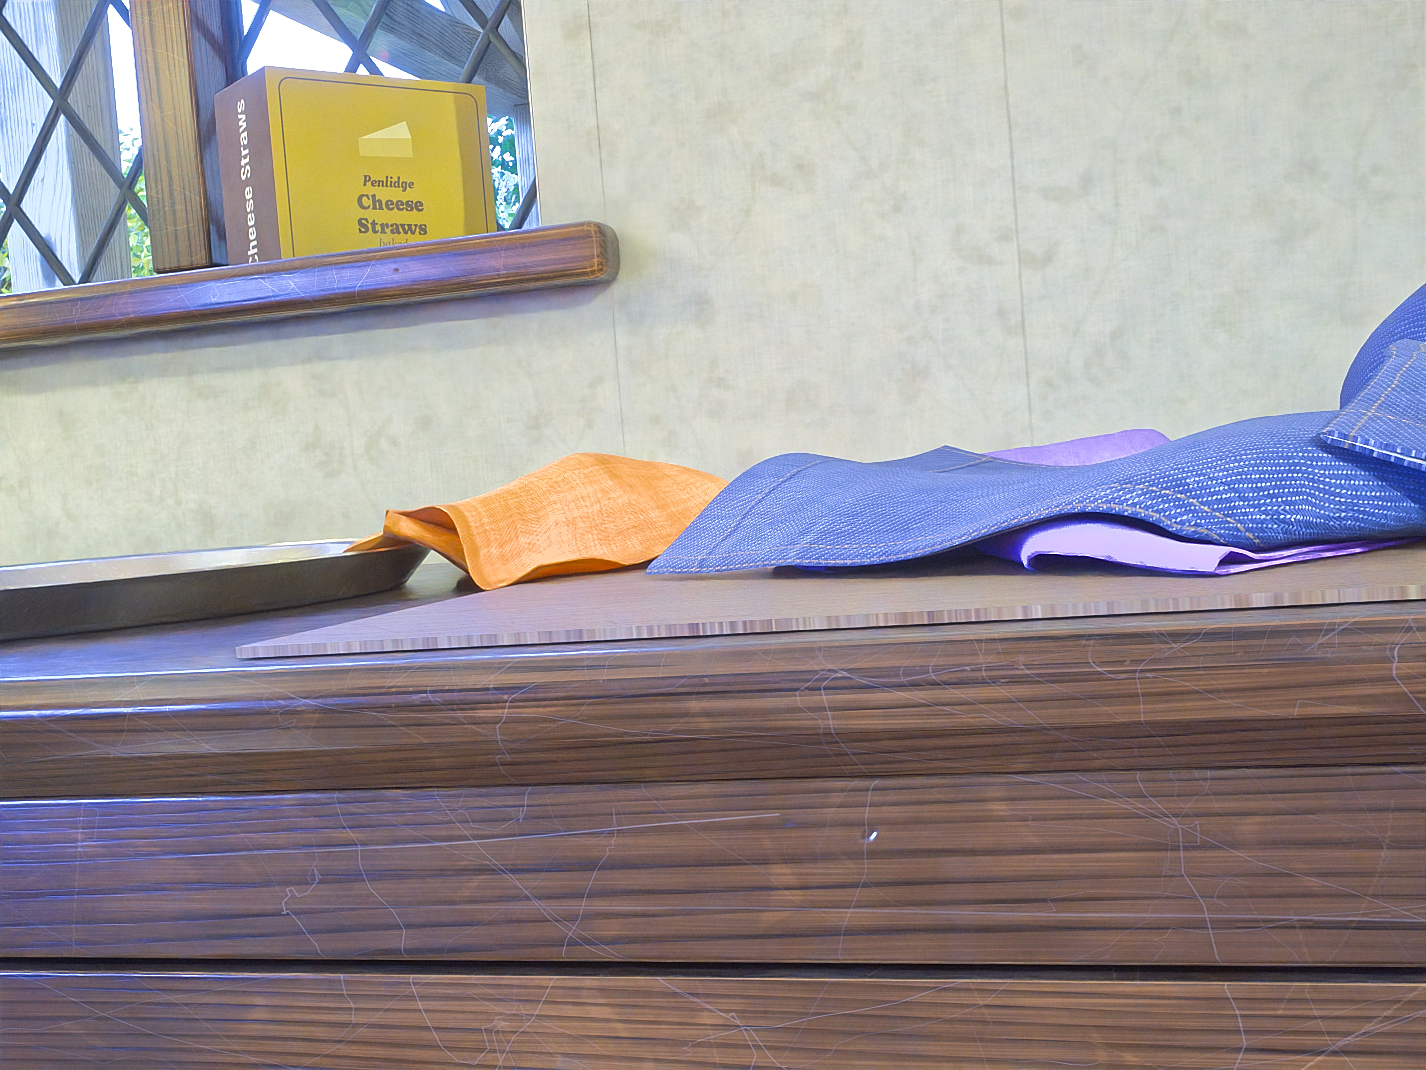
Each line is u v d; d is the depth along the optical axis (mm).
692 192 724
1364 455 345
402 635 337
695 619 321
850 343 708
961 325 695
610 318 737
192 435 799
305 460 783
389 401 770
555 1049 316
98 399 813
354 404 775
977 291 692
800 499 439
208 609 473
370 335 770
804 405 716
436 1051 323
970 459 532
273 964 338
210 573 461
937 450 543
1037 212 684
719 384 725
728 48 715
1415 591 278
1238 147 661
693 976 308
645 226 730
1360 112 648
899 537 389
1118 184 674
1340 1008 276
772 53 710
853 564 392
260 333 786
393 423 770
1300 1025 278
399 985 324
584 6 732
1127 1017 286
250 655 340
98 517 817
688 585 421
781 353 717
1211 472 340
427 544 517
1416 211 644
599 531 527
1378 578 295
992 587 341
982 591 333
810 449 716
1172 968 290
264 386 787
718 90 718
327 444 780
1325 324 656
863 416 709
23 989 349
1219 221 664
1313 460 342
